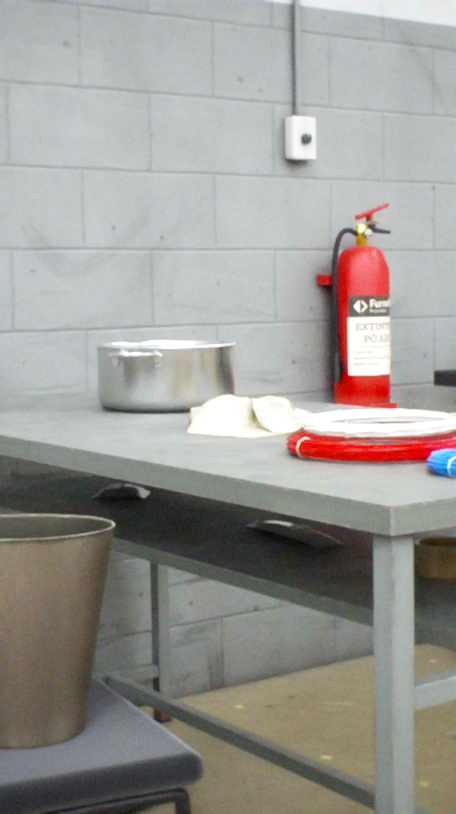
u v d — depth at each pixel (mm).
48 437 2310
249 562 2225
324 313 3854
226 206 3636
